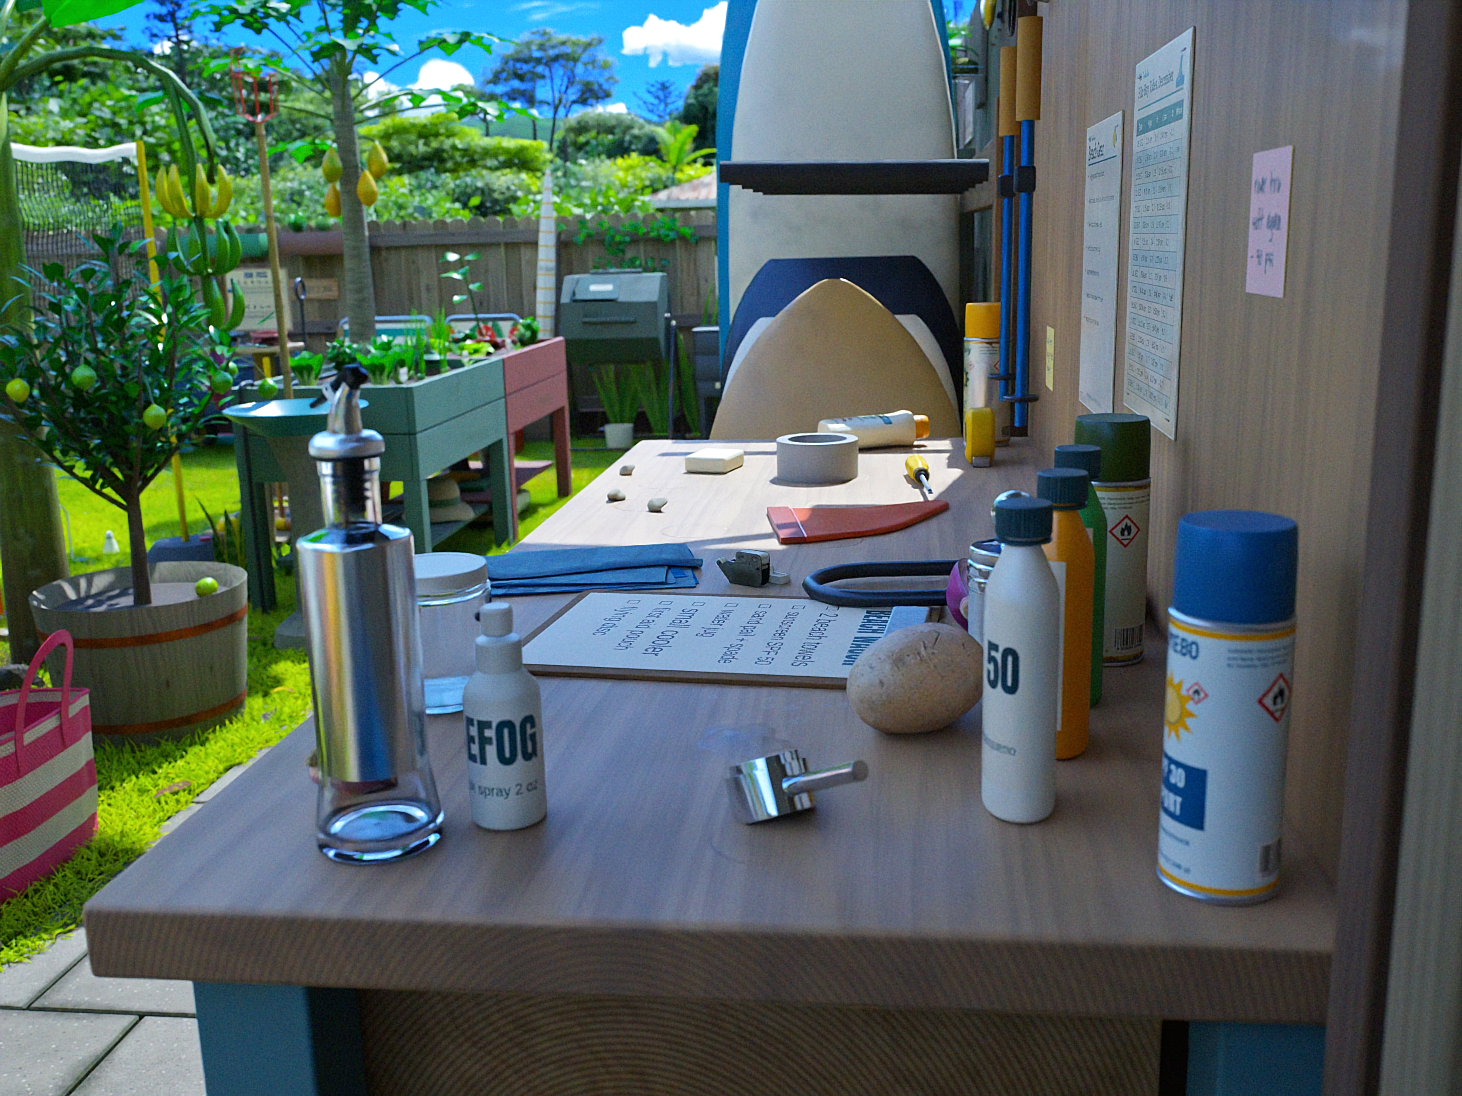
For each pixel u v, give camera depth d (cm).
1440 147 44.2
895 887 64.1
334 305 831.3
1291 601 59.3
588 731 85.6
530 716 70.5
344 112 578.5
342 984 63.9
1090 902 62.2
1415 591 47.3
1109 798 73.5
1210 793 60.7
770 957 61.0
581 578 121.7
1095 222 133.9
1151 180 105.2
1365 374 58.5
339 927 63.2
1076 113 149.5
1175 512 97.6
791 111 290.6
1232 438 81.3
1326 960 58.1
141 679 320.1
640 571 123.8
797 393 249.6
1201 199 89.4
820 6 287.3
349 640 65.6
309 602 66.0
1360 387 59.2
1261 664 59.0
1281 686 59.7
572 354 759.3
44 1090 194.5
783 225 294.2
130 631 316.0
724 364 288.8
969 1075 71.2
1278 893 62.6
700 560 126.3
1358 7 59.4
